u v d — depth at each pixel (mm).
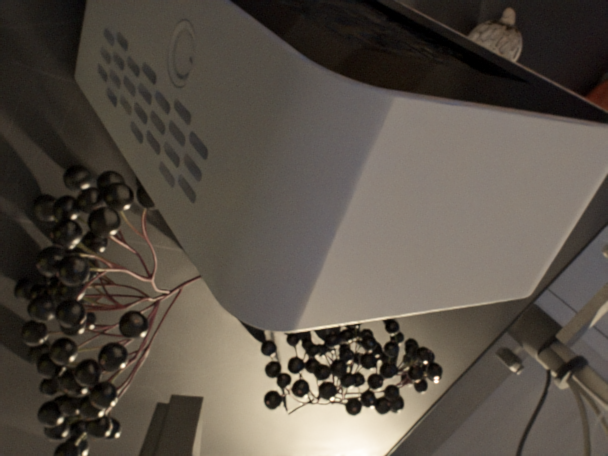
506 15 188
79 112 146
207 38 84
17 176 147
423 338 305
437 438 2197
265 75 72
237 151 78
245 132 76
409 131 72
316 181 71
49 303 147
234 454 276
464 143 78
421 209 82
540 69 229
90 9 124
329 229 75
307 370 227
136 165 105
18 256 160
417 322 292
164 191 96
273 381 257
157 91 98
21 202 152
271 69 71
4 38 128
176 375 222
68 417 176
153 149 99
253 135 75
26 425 198
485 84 91
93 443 221
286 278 77
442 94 75
